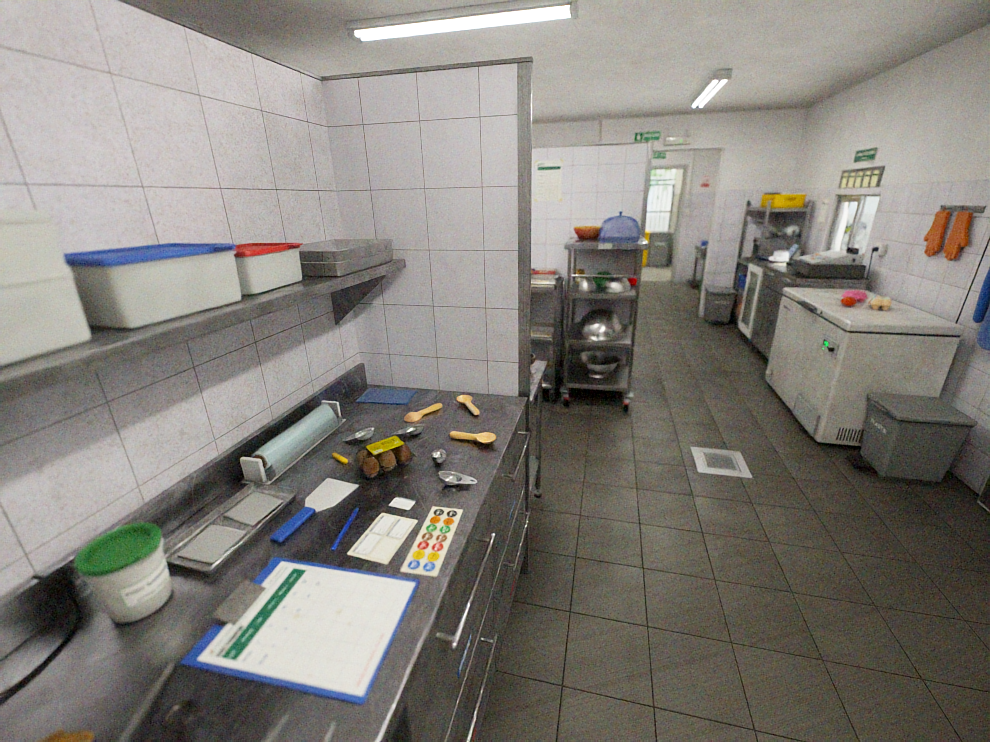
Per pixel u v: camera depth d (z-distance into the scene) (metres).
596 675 1.550
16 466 0.746
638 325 5.752
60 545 0.816
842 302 2.975
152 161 0.931
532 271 3.622
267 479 1.166
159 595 0.801
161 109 0.942
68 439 0.817
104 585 0.736
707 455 2.856
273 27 2.417
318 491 1.120
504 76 1.309
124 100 0.871
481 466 1.217
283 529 0.980
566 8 2.115
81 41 0.795
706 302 5.799
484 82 1.327
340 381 1.604
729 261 5.735
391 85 1.391
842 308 2.920
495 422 1.456
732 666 1.570
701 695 1.481
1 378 0.524
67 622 0.784
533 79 3.579
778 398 3.619
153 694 0.655
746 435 3.073
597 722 1.411
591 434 3.128
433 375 1.726
